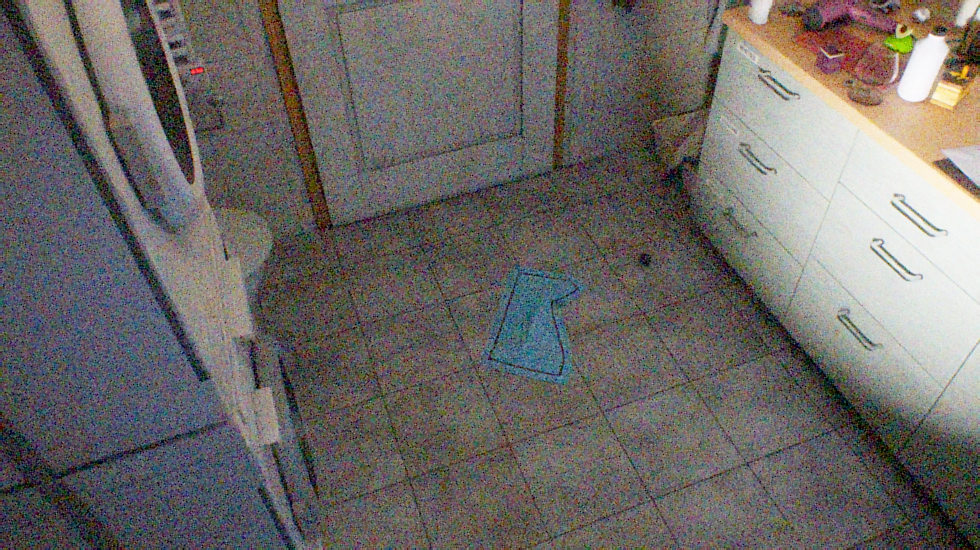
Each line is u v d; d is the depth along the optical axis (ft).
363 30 7.521
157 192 2.824
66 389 3.085
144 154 2.702
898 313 5.900
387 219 9.226
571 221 9.109
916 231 5.502
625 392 7.285
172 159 2.915
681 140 10.073
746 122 7.124
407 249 8.828
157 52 3.753
